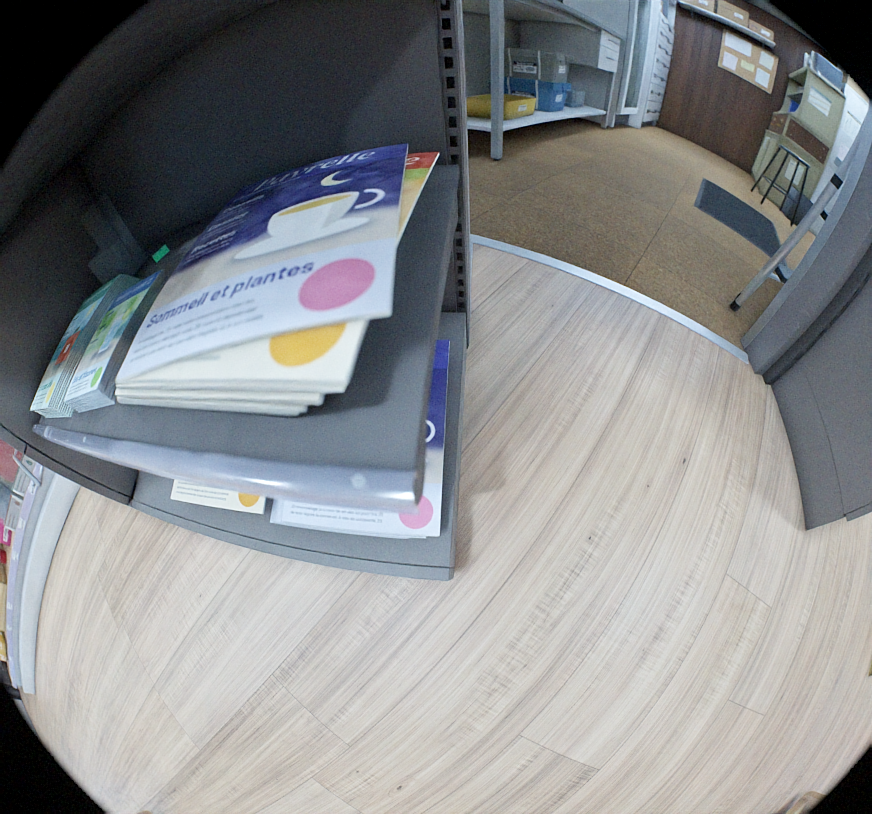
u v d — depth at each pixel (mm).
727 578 410
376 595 450
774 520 440
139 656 344
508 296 711
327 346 125
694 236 882
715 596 400
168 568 453
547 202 936
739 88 985
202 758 250
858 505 260
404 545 363
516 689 374
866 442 256
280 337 130
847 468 308
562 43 945
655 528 470
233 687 357
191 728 287
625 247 812
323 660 399
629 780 254
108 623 362
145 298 194
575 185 1020
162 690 317
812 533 406
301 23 104
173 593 430
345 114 225
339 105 213
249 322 131
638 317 678
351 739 332
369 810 252
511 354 636
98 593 394
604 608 422
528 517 496
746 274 796
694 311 692
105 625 357
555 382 603
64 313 209
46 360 187
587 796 251
